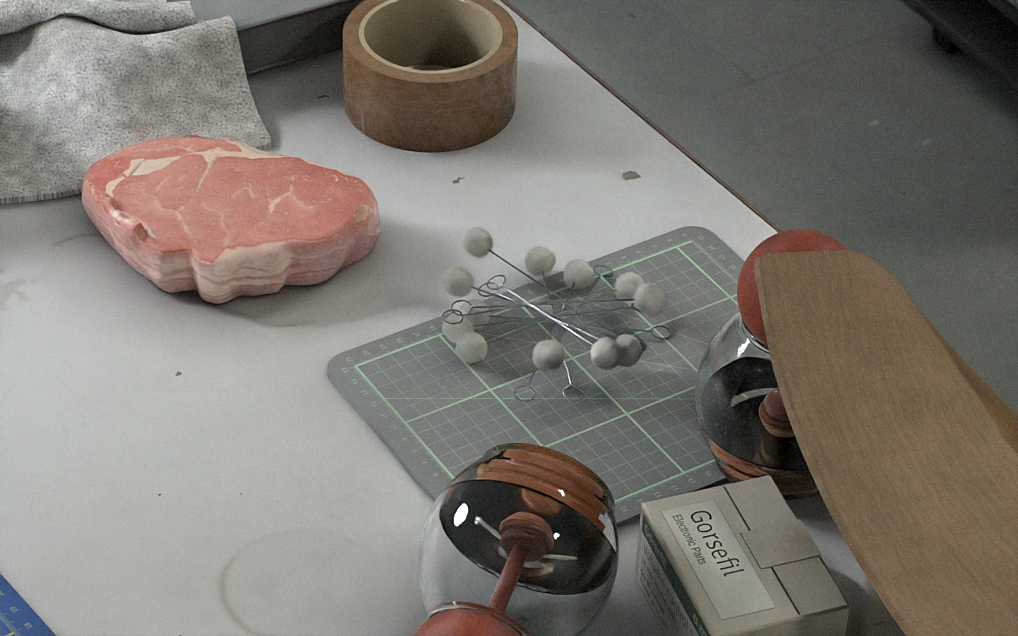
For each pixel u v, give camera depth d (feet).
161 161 4.811
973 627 3.800
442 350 4.584
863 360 4.062
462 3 5.155
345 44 5.027
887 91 9.622
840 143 9.369
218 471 4.351
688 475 4.362
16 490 4.304
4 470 4.339
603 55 9.747
